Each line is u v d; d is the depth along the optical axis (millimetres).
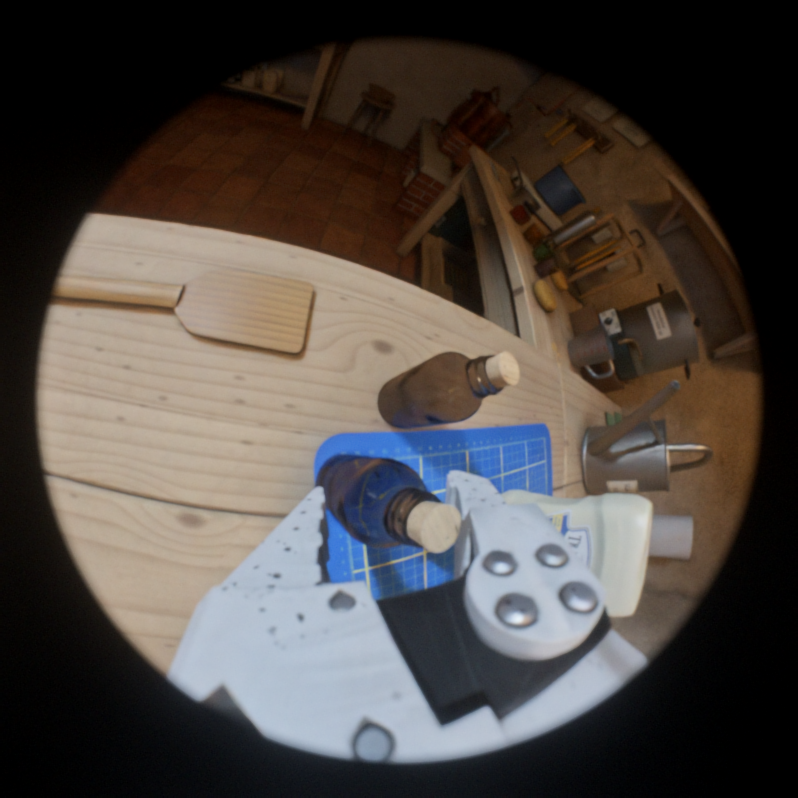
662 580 357
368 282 191
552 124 801
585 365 519
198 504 105
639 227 533
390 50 749
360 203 1306
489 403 237
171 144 648
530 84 856
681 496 396
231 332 127
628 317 451
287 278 151
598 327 462
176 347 111
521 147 1076
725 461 299
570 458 325
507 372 97
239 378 131
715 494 306
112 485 76
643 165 435
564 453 320
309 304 157
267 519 126
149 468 92
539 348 442
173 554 88
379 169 1493
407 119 1388
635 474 262
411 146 1616
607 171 594
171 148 649
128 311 92
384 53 773
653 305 386
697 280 372
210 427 117
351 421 164
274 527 125
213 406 120
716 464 322
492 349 256
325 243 1128
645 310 406
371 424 171
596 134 561
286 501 133
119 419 85
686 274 402
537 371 304
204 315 118
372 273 195
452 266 1215
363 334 180
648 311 397
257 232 944
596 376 501
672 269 444
